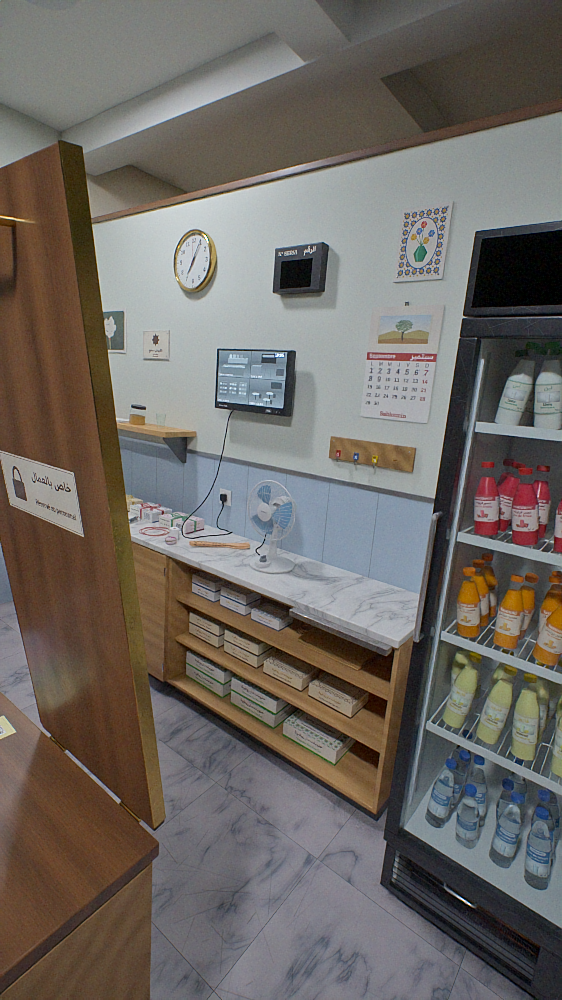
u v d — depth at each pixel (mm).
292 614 1833
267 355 2234
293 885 1596
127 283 2909
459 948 1451
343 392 2117
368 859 1707
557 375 1156
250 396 2329
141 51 2235
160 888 1553
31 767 984
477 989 1353
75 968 747
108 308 3055
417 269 1844
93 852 819
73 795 927
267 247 2258
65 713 976
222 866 1640
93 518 691
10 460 810
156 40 2155
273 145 3003
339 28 1786
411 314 1884
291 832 1787
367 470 2097
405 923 1508
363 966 1385
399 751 1442
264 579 2045
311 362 2196
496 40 1994
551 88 2264
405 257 1866
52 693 991
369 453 2059
